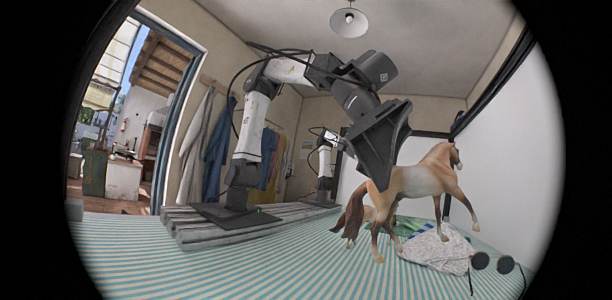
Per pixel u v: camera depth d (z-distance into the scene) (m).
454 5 0.738
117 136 2.553
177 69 2.545
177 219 0.267
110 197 1.485
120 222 0.200
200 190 1.511
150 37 1.548
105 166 1.444
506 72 0.296
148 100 3.204
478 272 0.223
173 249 0.215
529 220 0.208
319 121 2.910
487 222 0.434
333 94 0.297
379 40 1.448
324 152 0.984
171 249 0.212
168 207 0.309
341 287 0.229
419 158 1.114
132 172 1.863
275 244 0.373
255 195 2.000
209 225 0.297
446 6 0.786
